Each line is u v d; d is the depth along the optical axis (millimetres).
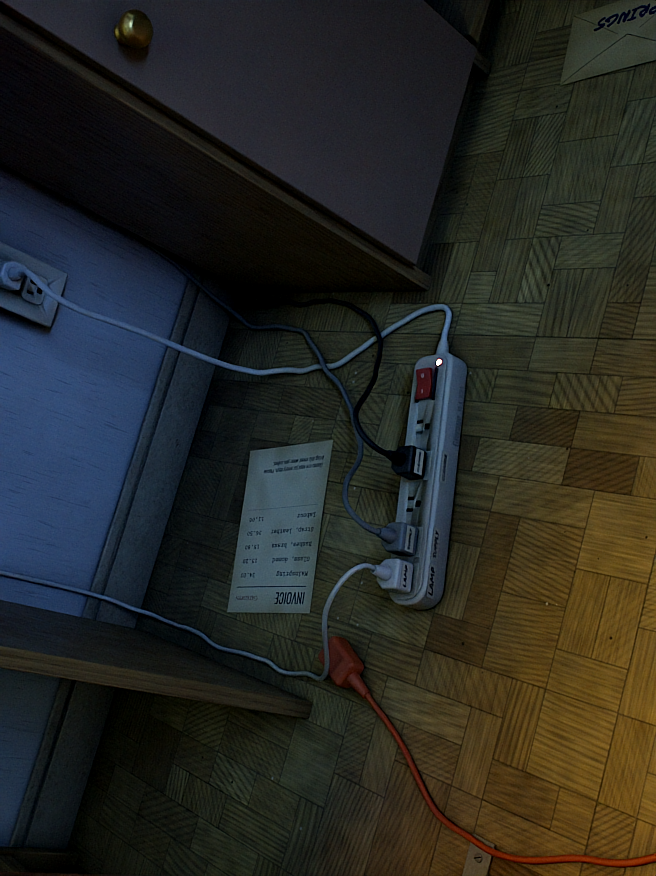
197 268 1452
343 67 1087
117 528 1399
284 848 1119
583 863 880
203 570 1363
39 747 1354
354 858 1050
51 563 1345
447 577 1076
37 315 1267
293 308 1400
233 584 1311
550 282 1101
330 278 1291
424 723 1040
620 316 1025
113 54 908
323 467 1260
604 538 962
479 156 1237
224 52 986
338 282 1298
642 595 918
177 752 1289
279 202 1076
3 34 869
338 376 1293
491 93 1256
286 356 1379
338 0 1075
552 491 1018
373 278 1239
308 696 1162
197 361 1464
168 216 1233
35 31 877
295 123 1050
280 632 1225
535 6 1248
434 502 1078
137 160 1075
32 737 1346
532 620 989
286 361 1376
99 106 962
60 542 1351
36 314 1266
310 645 1184
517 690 977
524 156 1184
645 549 929
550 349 1073
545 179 1151
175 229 1276
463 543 1075
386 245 1150
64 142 1085
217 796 1215
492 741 979
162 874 1240
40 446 1322
